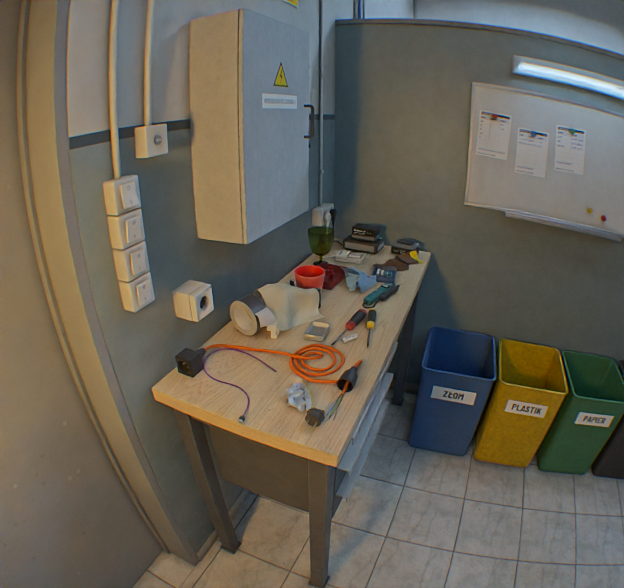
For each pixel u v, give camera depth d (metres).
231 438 1.016
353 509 1.534
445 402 1.671
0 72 0.480
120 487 1.042
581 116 1.290
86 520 0.890
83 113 0.589
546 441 1.623
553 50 1.220
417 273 1.587
